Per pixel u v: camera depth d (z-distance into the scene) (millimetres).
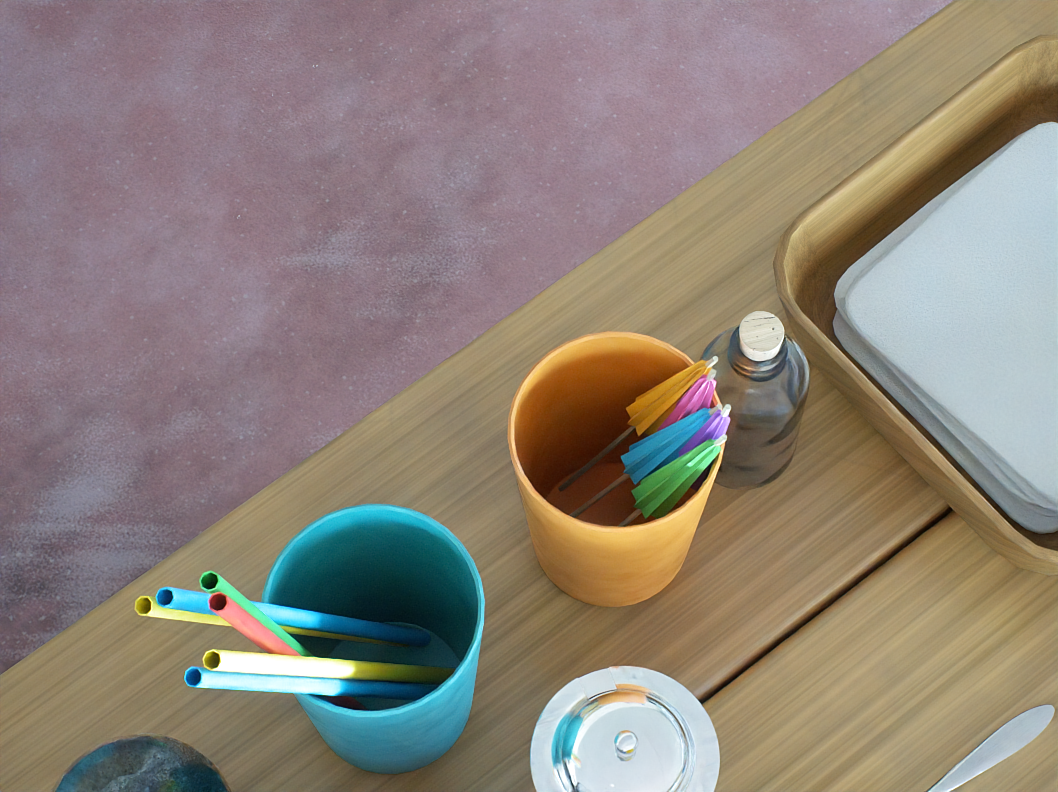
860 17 2068
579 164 2016
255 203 2005
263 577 907
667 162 2016
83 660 895
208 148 2026
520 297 1969
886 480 919
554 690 889
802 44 2058
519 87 2045
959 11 998
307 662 756
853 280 930
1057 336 913
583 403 873
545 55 2057
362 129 2031
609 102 2038
